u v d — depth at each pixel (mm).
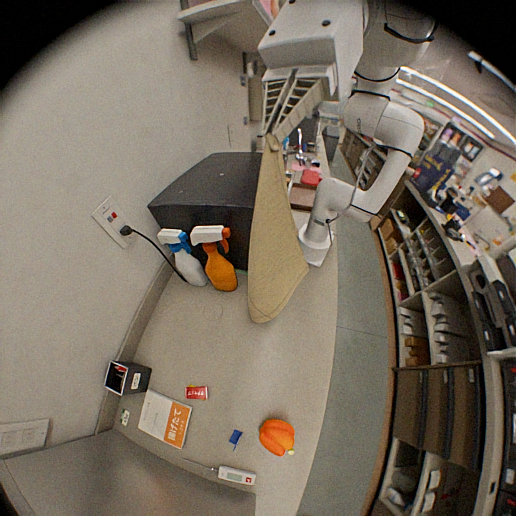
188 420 329
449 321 705
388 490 572
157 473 232
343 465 783
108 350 320
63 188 133
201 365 402
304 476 276
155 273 456
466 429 329
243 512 193
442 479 361
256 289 253
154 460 270
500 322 315
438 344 724
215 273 399
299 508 656
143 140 232
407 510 370
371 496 634
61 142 91
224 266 386
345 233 1698
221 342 428
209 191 312
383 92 111
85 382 249
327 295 483
